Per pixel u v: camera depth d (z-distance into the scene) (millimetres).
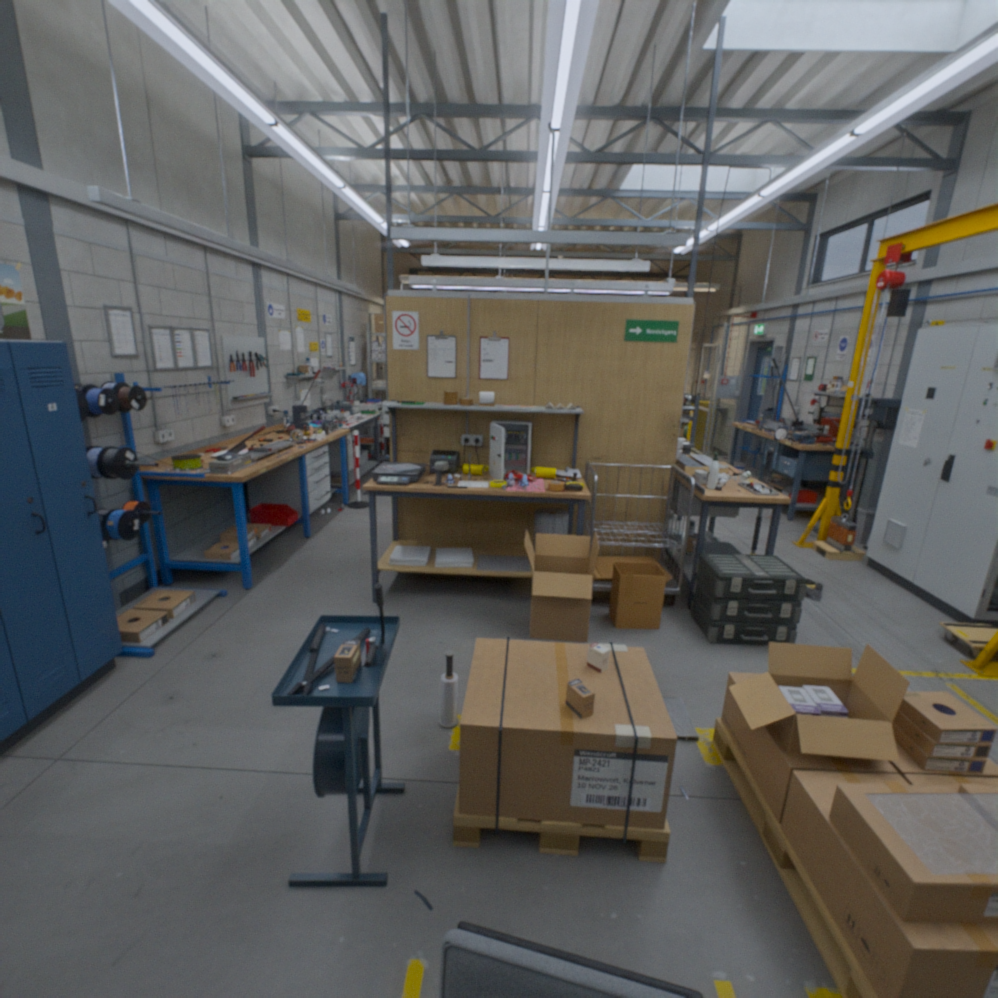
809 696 2038
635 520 4372
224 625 3487
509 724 1854
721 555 3639
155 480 3797
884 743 1864
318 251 6850
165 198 3933
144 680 2898
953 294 4668
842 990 1553
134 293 3660
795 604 3357
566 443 4225
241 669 3023
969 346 3803
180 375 4187
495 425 3810
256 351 5329
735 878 1898
